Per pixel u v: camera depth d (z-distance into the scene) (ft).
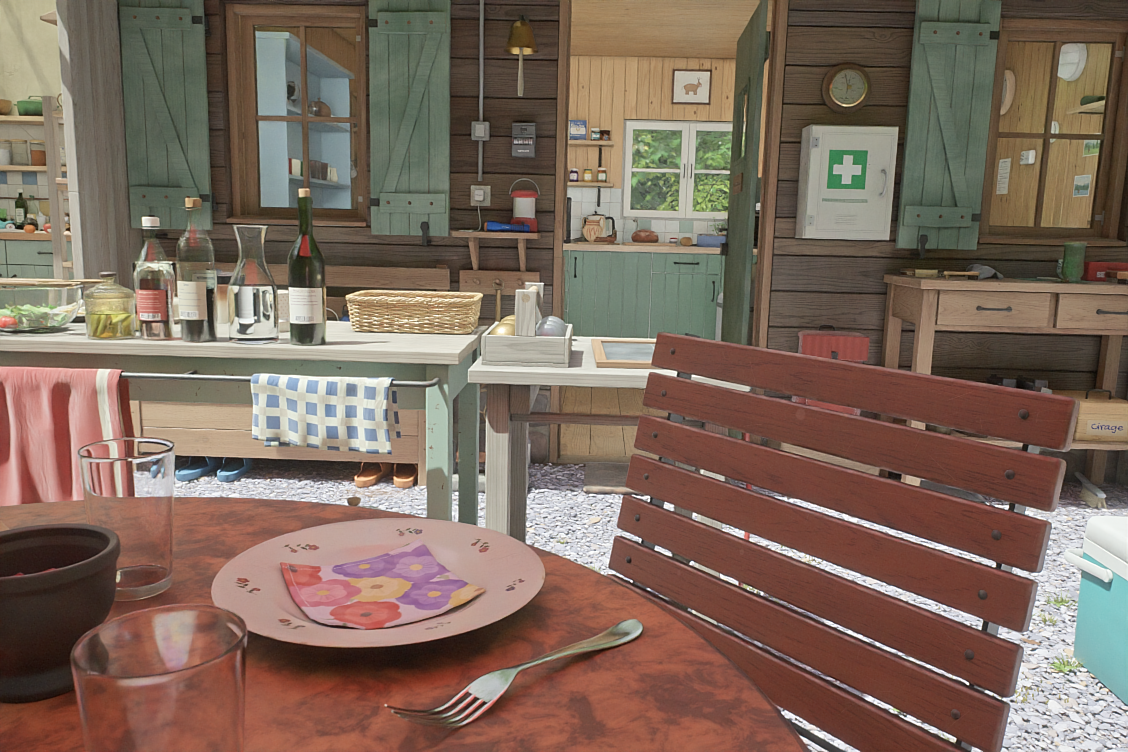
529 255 12.106
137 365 5.927
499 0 11.562
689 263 20.222
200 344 5.819
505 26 11.615
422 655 1.956
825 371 2.808
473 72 11.726
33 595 1.652
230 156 12.219
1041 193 12.138
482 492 11.087
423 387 5.645
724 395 3.121
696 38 19.276
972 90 11.294
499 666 1.916
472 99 11.784
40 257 18.337
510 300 12.215
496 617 1.966
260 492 10.855
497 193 11.979
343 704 1.748
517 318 5.609
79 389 5.691
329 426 5.653
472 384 7.266
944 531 2.430
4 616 1.644
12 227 18.754
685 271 20.402
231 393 5.938
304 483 11.395
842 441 2.722
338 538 2.481
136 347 5.829
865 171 11.250
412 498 10.818
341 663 1.911
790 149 11.753
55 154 11.926
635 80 21.563
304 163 12.410
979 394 2.411
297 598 2.156
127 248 11.857
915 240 11.585
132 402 11.216
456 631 1.894
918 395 2.549
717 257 20.323
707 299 20.492
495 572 2.289
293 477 11.595
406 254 12.161
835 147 11.214
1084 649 6.902
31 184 20.034
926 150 11.395
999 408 2.363
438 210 11.671
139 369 5.932
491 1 11.568
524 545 2.422
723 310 15.185
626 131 21.796
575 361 5.939
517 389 5.569
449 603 2.143
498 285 12.113
